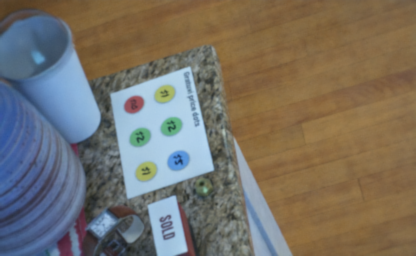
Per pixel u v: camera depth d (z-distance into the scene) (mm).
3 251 1091
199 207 1103
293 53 2348
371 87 2235
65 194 1088
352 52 2300
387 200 2076
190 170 1132
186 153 1145
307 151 2194
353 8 2367
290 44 2364
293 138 2223
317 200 2123
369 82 2243
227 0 2494
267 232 1405
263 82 2328
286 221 2117
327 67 2298
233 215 1085
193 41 2456
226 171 1118
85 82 1158
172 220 1031
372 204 2081
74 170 1107
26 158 1028
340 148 2174
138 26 2534
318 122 2226
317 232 2083
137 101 1206
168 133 1167
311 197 2131
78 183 1112
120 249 1104
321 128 2215
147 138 1172
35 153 1039
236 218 1083
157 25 2518
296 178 2166
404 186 2082
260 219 1373
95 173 1169
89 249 1064
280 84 2311
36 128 1046
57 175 1072
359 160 2145
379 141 2156
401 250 2009
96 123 1199
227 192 1103
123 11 2577
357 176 2126
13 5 2704
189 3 2526
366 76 2254
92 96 1184
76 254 1115
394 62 2252
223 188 1107
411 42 2268
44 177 1055
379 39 2298
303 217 2111
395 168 2110
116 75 1239
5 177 1017
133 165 1159
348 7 2373
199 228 1089
